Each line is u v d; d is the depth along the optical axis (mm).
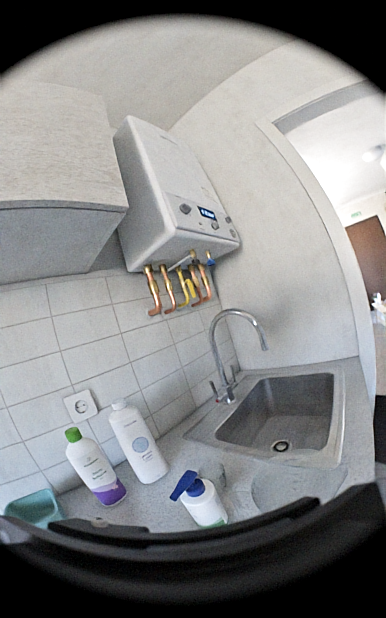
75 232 310
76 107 249
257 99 488
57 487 275
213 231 558
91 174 259
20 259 296
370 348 475
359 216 2570
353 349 538
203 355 791
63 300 460
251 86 460
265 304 806
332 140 990
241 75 447
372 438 188
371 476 116
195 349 767
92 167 262
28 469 249
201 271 814
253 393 698
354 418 276
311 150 1216
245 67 398
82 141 253
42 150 190
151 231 490
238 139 659
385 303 1824
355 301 507
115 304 574
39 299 411
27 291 390
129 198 538
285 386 685
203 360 784
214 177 825
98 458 287
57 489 272
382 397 506
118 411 359
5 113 114
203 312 863
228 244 650
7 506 127
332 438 264
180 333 733
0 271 288
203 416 617
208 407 675
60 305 451
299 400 638
